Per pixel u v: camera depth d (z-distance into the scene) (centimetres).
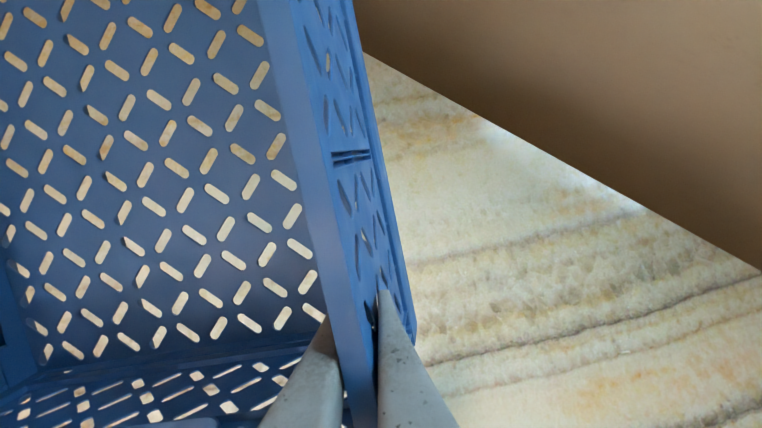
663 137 71.4
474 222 53.0
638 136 74.6
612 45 59.8
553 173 54.3
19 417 48.5
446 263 52.0
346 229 12.4
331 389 11.5
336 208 11.7
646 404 48.9
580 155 90.0
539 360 49.8
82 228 25.9
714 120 62.3
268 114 55.8
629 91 66.0
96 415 20.9
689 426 48.4
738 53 51.0
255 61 23.1
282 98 11.2
